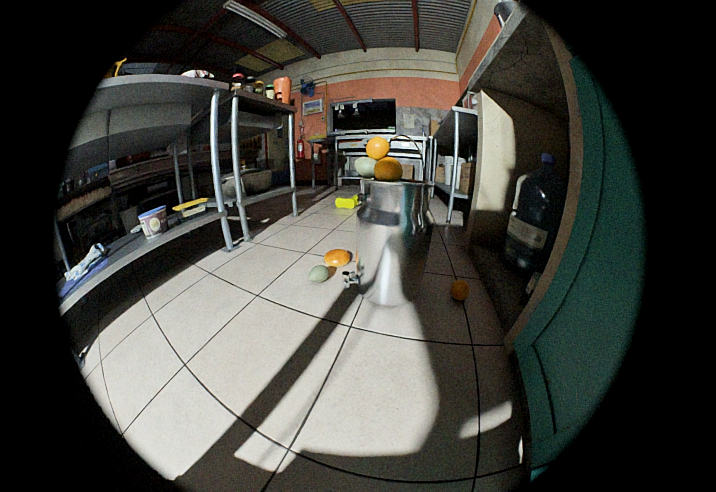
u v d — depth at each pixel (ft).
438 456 0.408
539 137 1.350
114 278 1.379
